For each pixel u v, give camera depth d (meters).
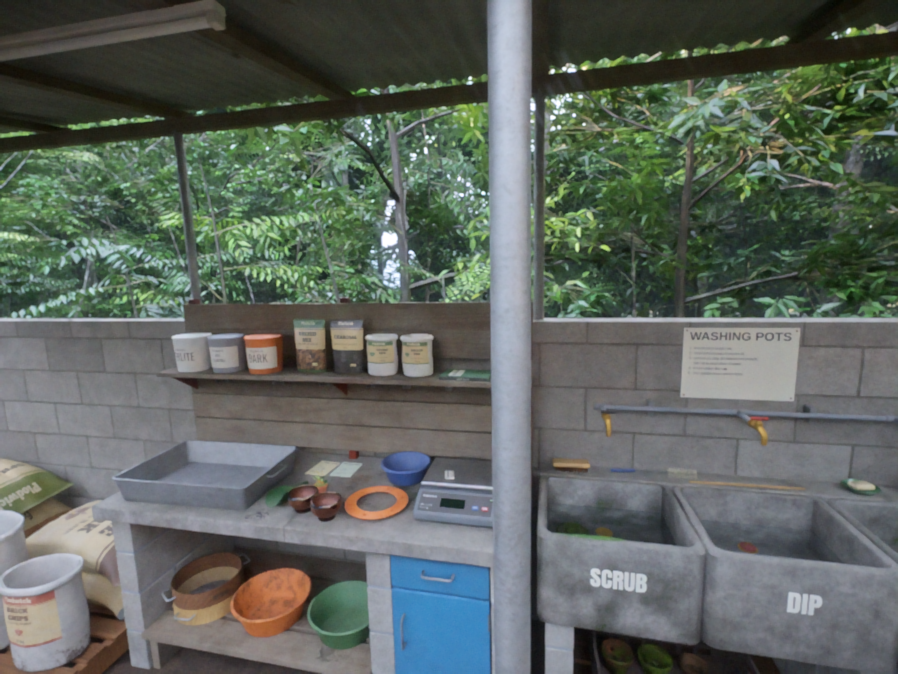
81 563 1.966
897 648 1.338
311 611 1.936
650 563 1.457
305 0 1.304
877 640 1.341
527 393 0.539
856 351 1.759
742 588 1.405
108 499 1.938
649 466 2.000
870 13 1.604
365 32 1.539
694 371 1.895
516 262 0.508
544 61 1.717
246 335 2.207
